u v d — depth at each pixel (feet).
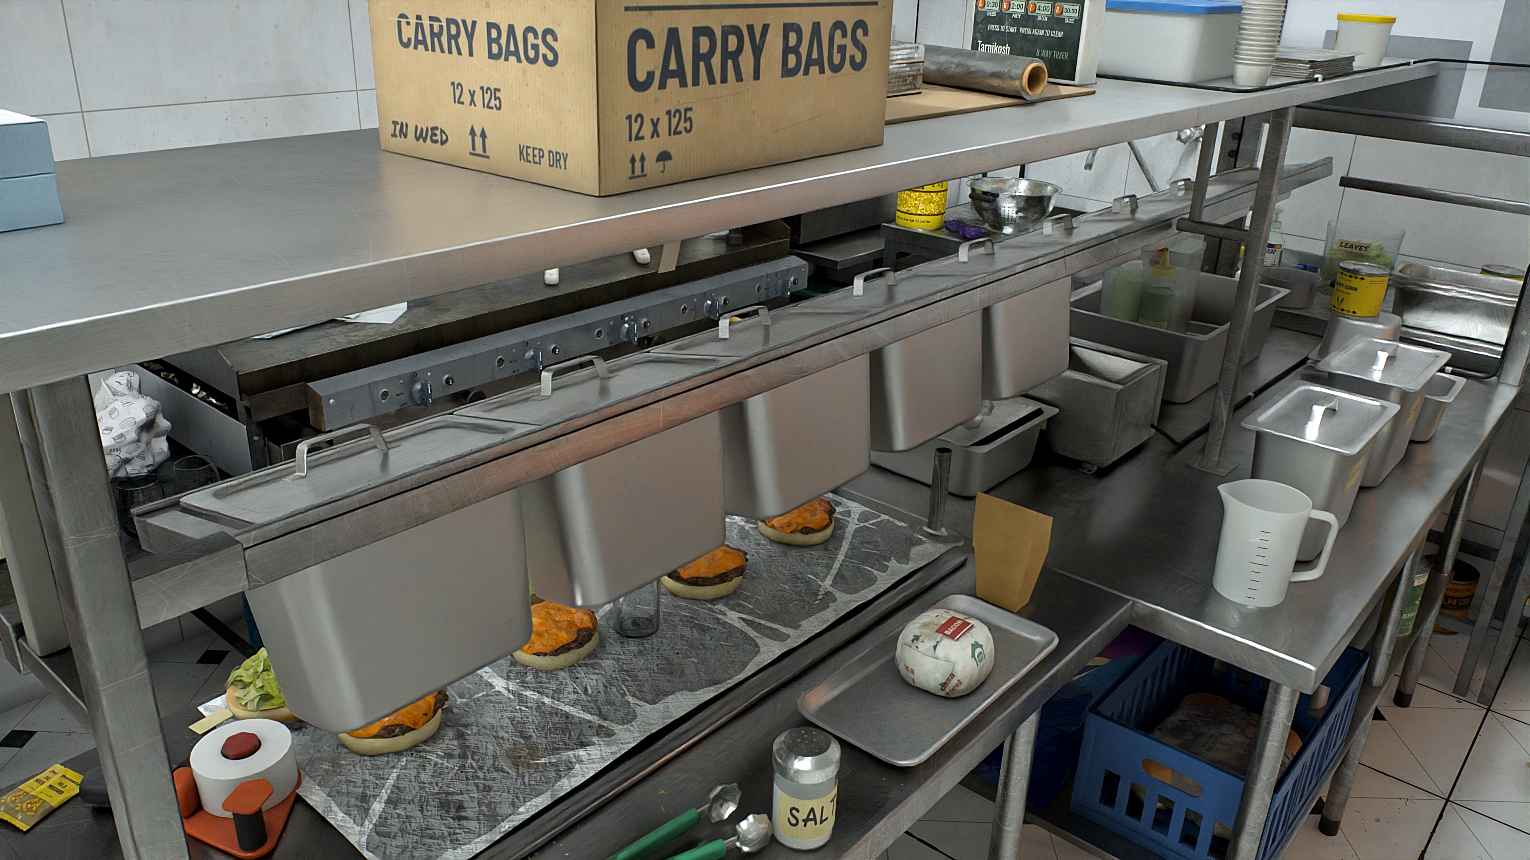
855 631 4.884
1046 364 5.771
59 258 2.010
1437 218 10.178
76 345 1.710
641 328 9.350
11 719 8.543
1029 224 11.712
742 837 3.637
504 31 2.668
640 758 4.120
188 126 8.458
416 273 2.130
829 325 4.483
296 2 8.806
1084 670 7.451
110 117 8.034
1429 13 7.950
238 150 3.041
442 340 8.188
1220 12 5.534
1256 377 8.164
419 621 3.168
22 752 8.208
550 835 3.710
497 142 2.797
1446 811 8.181
